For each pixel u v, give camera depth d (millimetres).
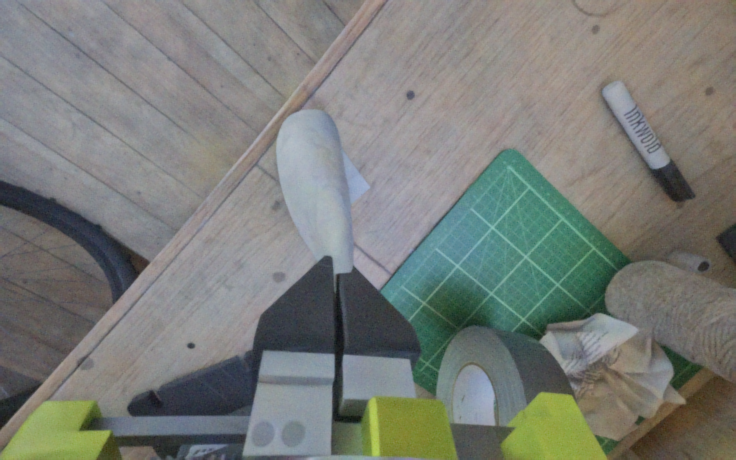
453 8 287
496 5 292
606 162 345
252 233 313
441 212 334
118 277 1047
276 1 1038
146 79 1045
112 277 1038
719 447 443
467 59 300
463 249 345
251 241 315
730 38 329
